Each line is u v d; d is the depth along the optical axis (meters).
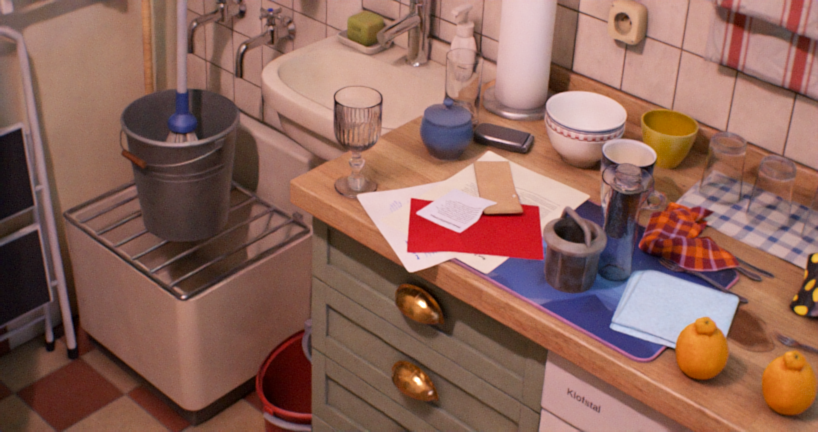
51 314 2.977
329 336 2.008
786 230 1.806
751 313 1.619
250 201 2.866
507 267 1.678
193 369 2.605
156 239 3.016
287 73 2.361
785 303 1.645
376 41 2.426
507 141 1.982
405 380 1.855
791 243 1.774
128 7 2.839
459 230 1.753
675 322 1.577
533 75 2.072
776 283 1.688
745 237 1.783
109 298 2.732
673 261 1.712
